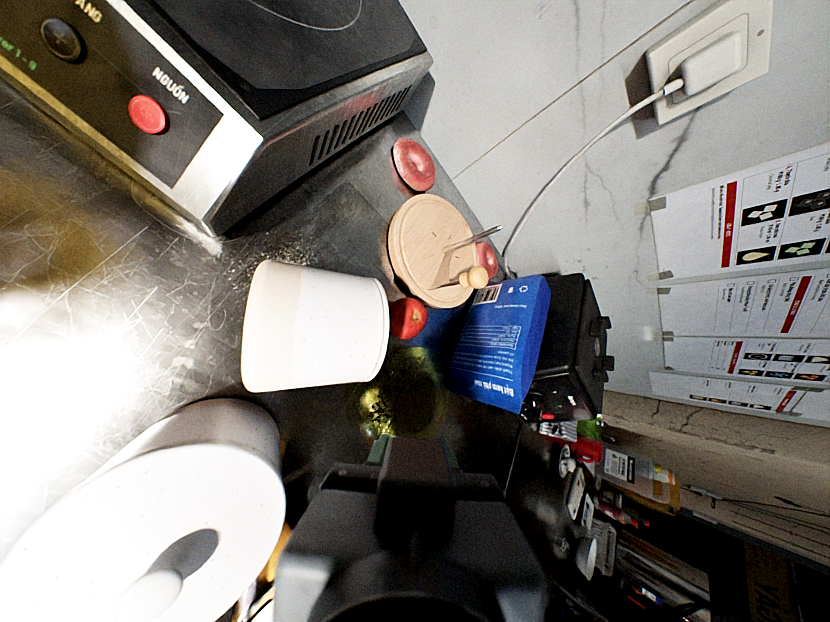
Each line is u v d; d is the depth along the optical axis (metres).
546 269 0.537
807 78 0.172
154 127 0.125
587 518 0.900
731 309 0.385
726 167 0.250
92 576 0.076
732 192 0.264
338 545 0.066
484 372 0.316
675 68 0.195
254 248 0.218
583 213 0.387
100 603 0.076
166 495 0.096
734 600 4.115
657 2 0.184
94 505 0.083
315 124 0.177
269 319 0.130
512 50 0.261
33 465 0.121
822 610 1.462
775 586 1.748
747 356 0.444
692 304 0.418
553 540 0.645
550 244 0.474
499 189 0.427
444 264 0.344
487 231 0.293
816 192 0.222
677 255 0.362
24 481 0.118
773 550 1.262
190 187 0.146
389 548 0.066
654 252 0.379
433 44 0.290
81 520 0.079
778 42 0.166
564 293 0.388
